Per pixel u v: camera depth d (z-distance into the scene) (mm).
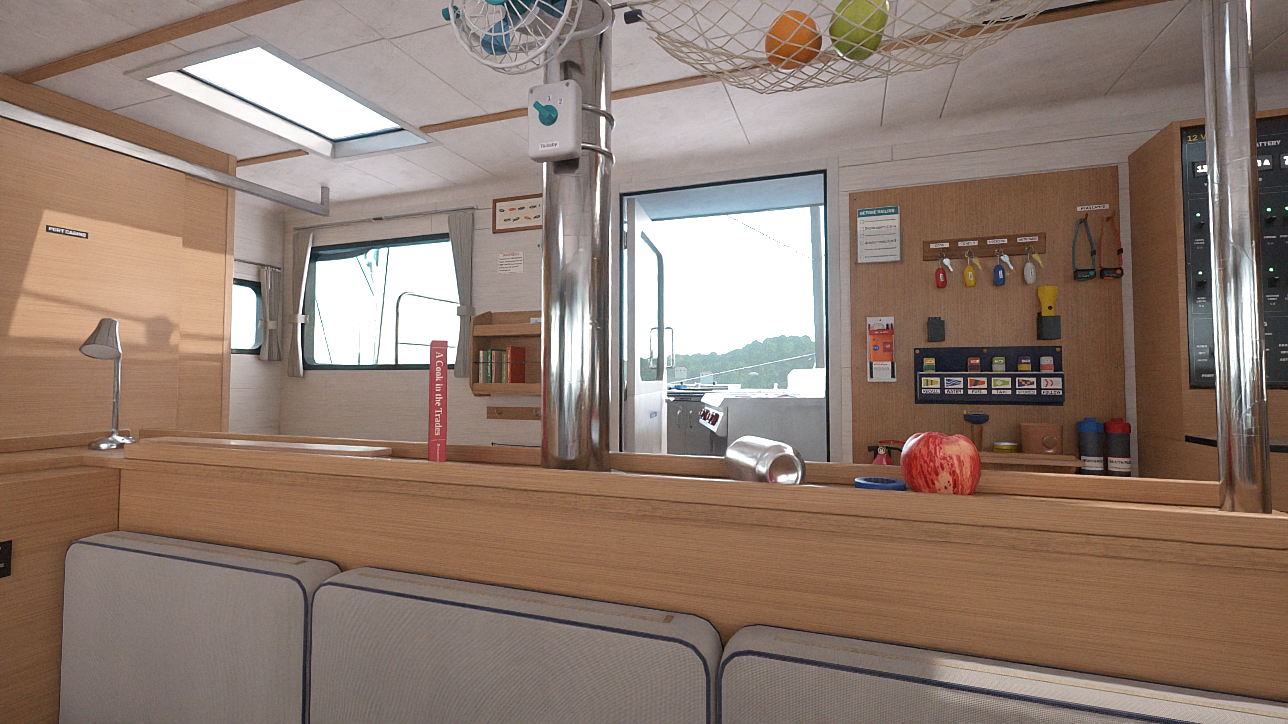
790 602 621
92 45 1635
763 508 624
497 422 2752
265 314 3142
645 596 678
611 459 880
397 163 2540
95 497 986
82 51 1665
